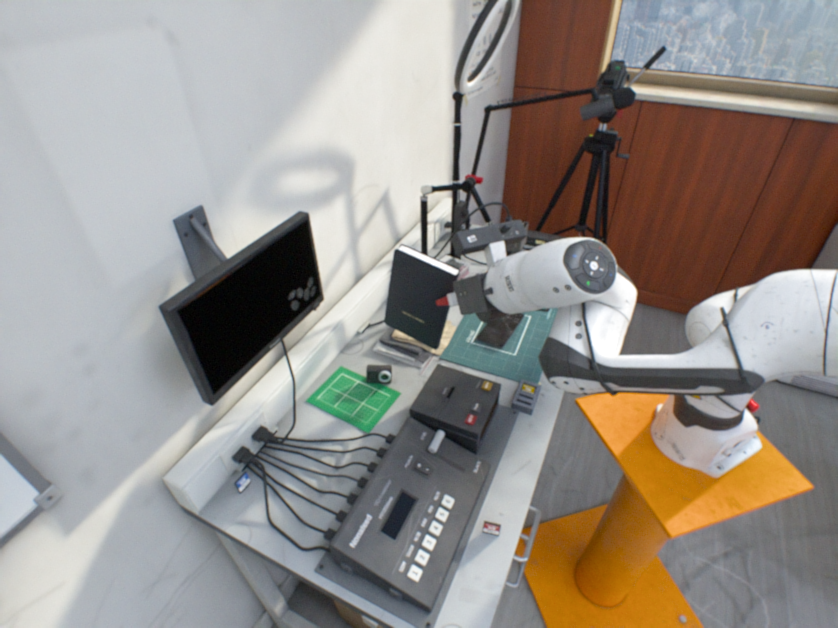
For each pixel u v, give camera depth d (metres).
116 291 0.647
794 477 0.863
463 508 0.799
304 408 1.027
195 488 0.805
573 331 0.590
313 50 0.883
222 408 0.919
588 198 1.877
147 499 0.797
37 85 0.491
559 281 0.545
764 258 2.127
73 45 0.512
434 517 0.776
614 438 0.951
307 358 1.039
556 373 0.592
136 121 0.607
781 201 1.962
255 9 0.732
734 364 0.462
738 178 1.988
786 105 1.800
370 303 1.251
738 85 1.944
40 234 0.536
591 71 2.008
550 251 0.561
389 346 1.162
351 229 1.192
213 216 0.772
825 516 1.546
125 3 0.550
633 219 2.304
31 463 0.594
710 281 2.306
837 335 0.404
